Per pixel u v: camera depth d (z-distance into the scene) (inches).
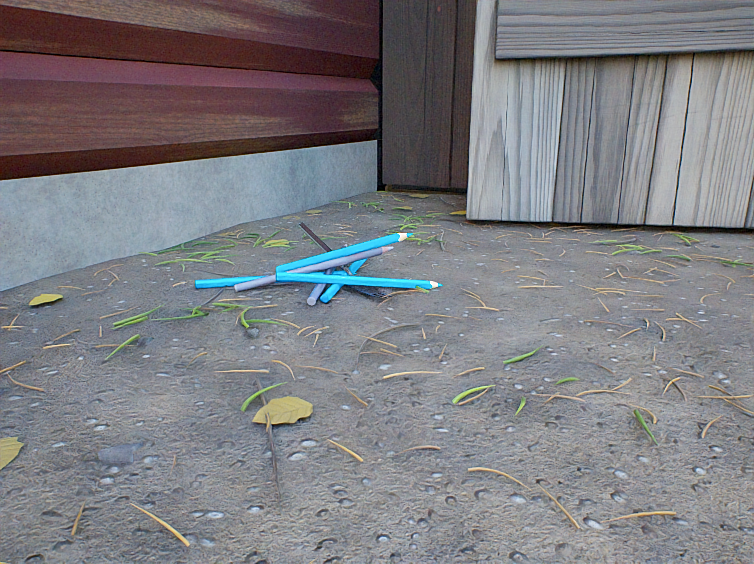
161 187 31.55
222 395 15.84
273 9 37.50
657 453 12.99
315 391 15.98
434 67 48.42
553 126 34.43
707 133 32.81
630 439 13.50
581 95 33.64
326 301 22.78
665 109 32.92
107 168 29.39
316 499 11.55
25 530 10.87
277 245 31.67
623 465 12.57
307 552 10.21
